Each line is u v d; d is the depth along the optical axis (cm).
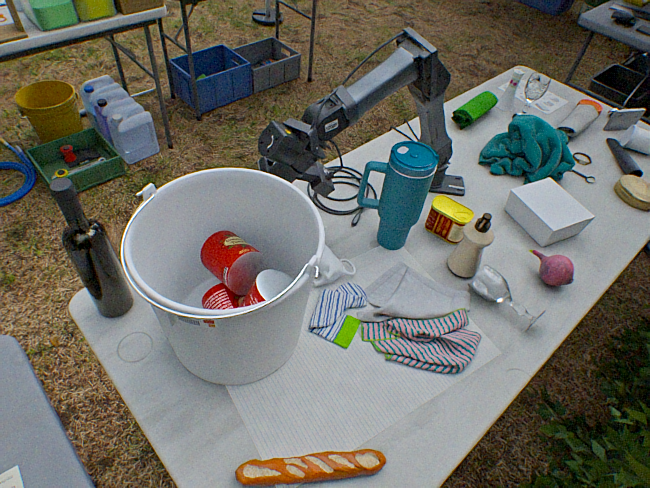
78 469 72.6
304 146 86.8
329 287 100.1
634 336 144.9
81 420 148.5
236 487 72.5
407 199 94.3
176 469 73.6
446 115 150.5
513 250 111.8
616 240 116.9
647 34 208.4
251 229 90.6
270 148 84.5
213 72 289.7
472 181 128.5
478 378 88.3
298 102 281.1
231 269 79.7
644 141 139.9
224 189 83.4
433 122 103.6
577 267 109.7
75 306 92.1
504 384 87.9
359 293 98.9
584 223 112.8
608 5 231.0
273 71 285.4
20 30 163.6
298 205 79.7
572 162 126.3
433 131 106.2
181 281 91.3
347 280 101.7
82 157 228.4
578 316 100.0
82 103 266.7
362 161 130.7
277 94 289.1
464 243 99.7
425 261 107.3
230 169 80.6
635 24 216.6
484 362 90.7
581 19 218.7
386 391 85.1
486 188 126.9
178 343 74.3
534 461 150.7
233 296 85.7
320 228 72.7
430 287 101.3
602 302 197.5
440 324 92.8
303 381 85.2
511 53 355.2
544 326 97.6
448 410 83.6
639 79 258.8
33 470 72.0
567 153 126.4
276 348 77.5
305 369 86.8
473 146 139.9
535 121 126.0
